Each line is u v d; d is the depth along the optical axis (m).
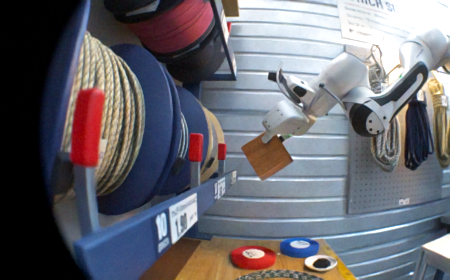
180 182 0.503
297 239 0.736
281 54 0.893
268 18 0.906
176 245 0.622
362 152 0.838
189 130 0.519
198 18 0.488
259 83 0.869
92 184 0.081
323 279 0.456
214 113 0.857
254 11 0.906
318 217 0.832
